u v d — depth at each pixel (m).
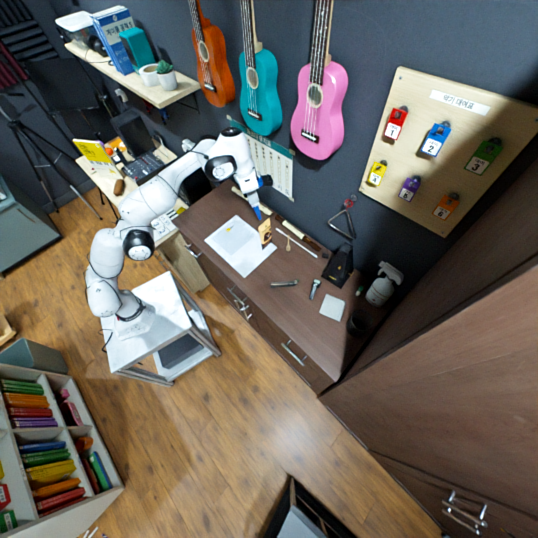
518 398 0.296
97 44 1.346
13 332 1.974
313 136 0.740
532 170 0.437
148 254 0.856
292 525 0.955
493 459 0.432
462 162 0.574
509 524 0.546
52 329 2.039
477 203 0.619
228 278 1.203
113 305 0.959
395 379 0.503
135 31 1.109
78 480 1.252
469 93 0.491
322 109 0.675
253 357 1.816
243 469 1.486
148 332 1.256
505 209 0.414
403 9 0.496
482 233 0.449
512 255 0.238
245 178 0.859
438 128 0.526
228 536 1.343
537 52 0.410
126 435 1.617
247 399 1.677
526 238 0.236
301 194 1.129
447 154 0.586
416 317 0.459
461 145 0.554
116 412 1.691
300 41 0.689
